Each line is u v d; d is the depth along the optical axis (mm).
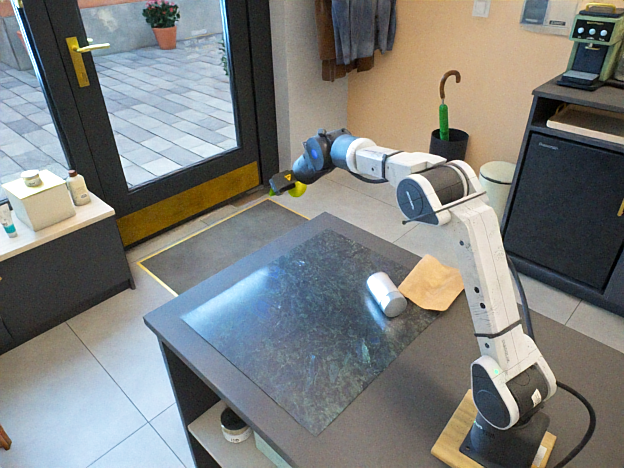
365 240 1129
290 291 973
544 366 599
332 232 1157
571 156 1813
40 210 1777
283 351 836
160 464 1482
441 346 842
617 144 1699
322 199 2896
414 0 2497
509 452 621
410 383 776
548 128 1841
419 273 991
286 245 1117
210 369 807
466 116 2565
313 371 797
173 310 933
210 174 2673
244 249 2454
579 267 1978
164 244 2512
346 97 3104
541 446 622
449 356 823
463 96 2528
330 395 756
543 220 2004
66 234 1852
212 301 951
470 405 727
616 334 1914
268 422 719
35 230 1789
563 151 1827
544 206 1974
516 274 674
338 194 2946
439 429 705
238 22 2426
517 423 595
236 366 809
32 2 1725
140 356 1857
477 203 581
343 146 734
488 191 2360
